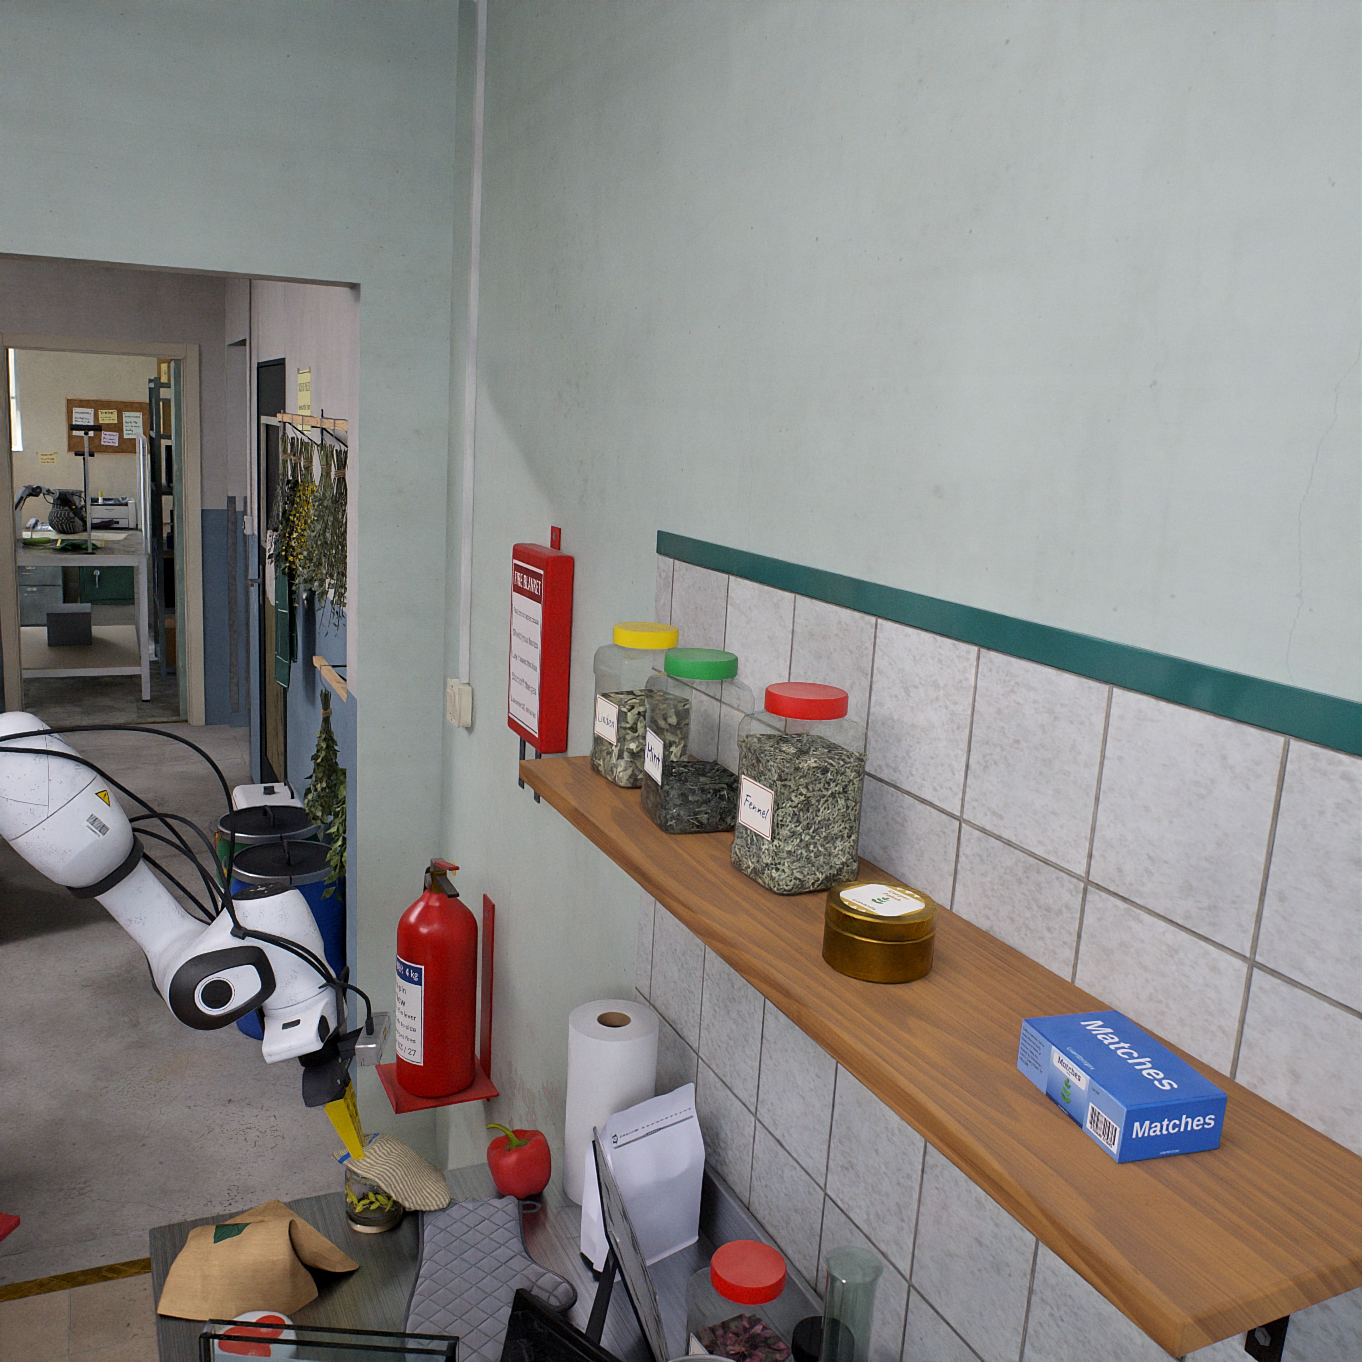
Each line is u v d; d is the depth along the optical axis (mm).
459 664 2449
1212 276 801
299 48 2271
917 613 1092
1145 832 863
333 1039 1429
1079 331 912
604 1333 1316
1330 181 720
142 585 7313
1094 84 888
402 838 2666
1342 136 711
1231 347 790
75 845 1265
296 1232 1339
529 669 1957
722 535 1444
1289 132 744
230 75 2232
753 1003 1401
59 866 1269
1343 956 724
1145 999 868
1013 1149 706
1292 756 753
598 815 1266
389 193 2390
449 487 2536
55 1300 2487
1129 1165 695
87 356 9474
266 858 3629
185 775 6056
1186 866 831
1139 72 849
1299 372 745
